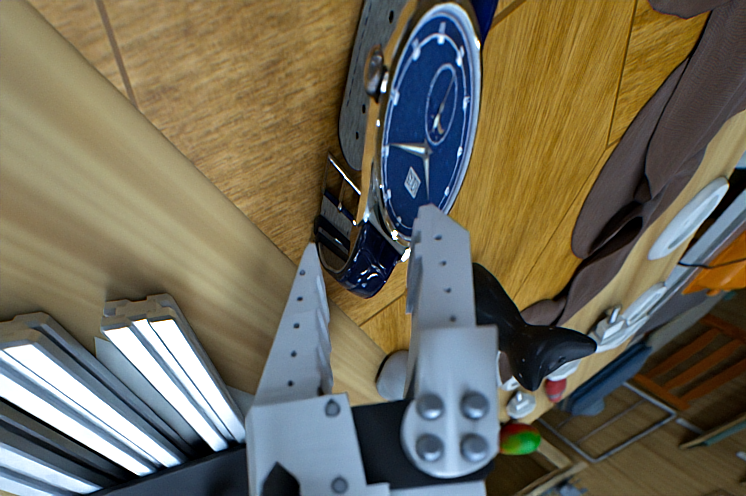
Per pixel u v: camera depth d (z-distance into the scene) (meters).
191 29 0.064
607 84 0.115
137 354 0.095
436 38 0.055
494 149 0.115
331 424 0.052
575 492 1.233
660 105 0.131
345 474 0.051
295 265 0.117
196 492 0.170
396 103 0.060
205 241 0.097
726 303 1.285
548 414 1.836
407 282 0.077
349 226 0.110
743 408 1.245
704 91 0.129
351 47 0.077
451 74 0.060
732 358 1.270
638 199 0.165
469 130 0.070
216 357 0.134
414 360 0.056
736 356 1.261
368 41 0.076
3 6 0.054
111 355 0.112
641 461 1.494
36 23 0.057
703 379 1.334
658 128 0.139
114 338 0.088
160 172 0.080
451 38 0.056
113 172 0.076
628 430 1.535
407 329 0.177
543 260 0.183
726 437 1.280
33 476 0.119
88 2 0.057
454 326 0.056
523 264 0.178
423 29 0.053
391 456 0.054
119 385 0.118
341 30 0.074
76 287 0.092
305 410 0.052
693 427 1.353
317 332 0.062
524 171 0.128
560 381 0.368
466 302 0.057
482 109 0.102
